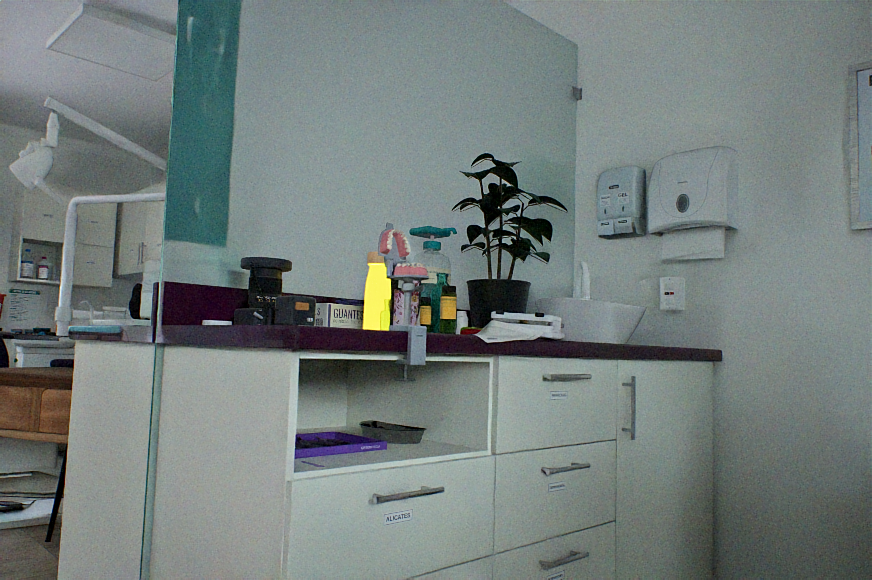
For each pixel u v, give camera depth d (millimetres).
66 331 3964
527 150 2519
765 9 2257
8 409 2427
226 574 1256
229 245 1672
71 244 3996
